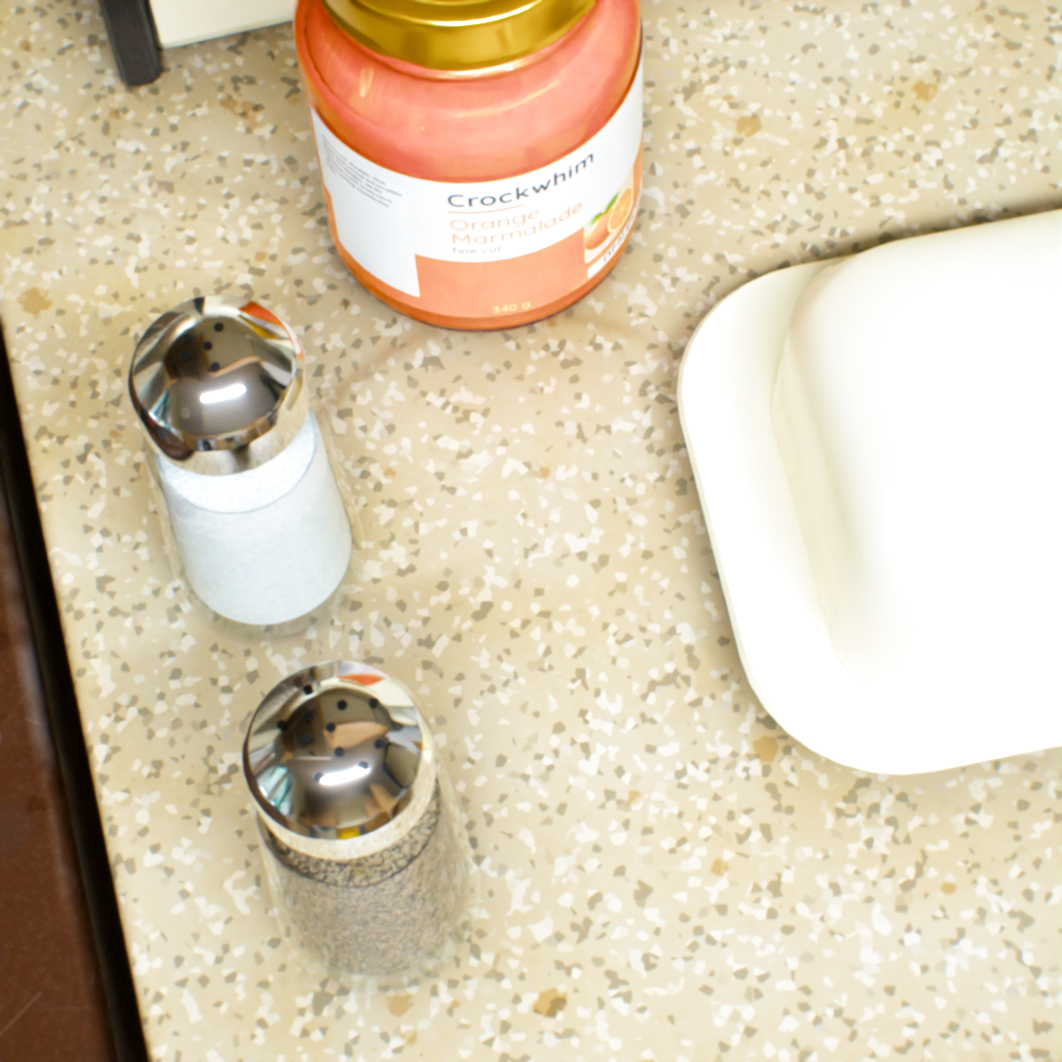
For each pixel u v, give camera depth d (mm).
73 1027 516
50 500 564
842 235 586
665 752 531
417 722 448
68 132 608
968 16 613
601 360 574
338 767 439
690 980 509
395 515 559
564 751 532
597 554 552
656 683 538
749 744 531
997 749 511
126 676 544
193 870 524
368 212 543
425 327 580
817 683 526
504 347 577
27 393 577
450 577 551
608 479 560
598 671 540
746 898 516
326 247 591
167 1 596
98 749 537
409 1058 504
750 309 561
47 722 550
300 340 580
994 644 508
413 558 554
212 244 592
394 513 559
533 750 532
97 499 563
